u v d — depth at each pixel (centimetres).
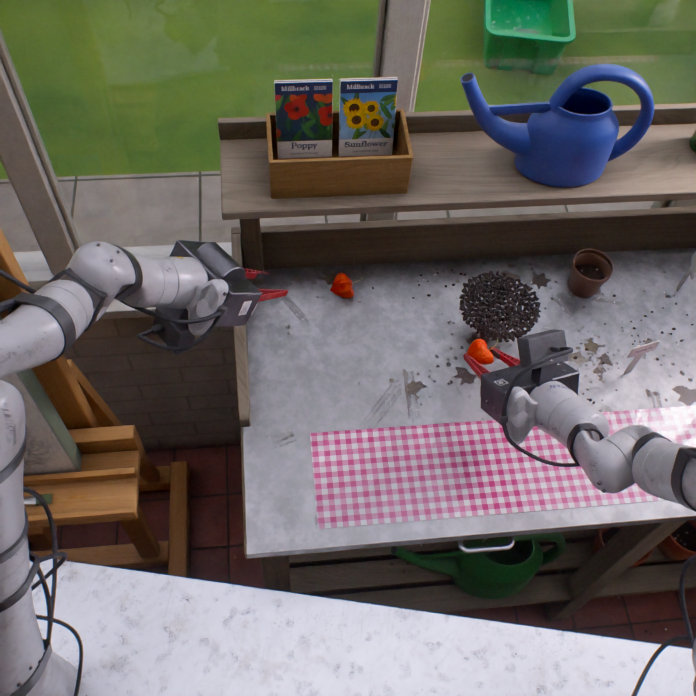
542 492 128.2
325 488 126.7
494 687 124.8
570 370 119.8
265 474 127.6
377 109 115.4
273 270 150.3
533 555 174.2
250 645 126.4
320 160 110.4
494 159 122.9
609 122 112.5
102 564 199.9
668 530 144.3
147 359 184.8
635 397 139.1
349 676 124.6
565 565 191.5
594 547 190.7
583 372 141.4
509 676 125.8
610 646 129.2
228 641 126.5
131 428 136.8
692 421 136.9
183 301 108.9
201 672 123.8
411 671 125.5
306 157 120.0
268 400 135.0
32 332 82.4
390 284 149.9
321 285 148.9
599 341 145.2
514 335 138.1
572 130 111.8
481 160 122.6
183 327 115.0
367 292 148.6
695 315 149.6
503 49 316.2
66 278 96.2
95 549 201.9
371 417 134.2
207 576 207.0
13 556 80.9
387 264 152.5
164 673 123.5
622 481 99.1
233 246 138.9
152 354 183.2
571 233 150.5
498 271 142.9
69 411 131.7
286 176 112.3
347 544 122.0
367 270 151.4
